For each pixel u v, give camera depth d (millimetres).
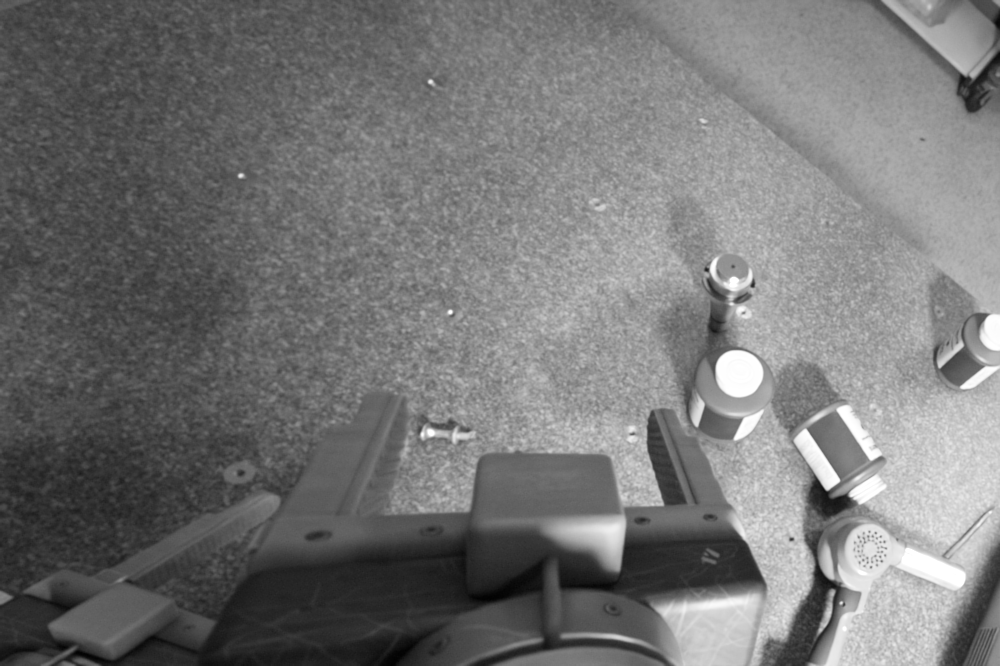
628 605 140
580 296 704
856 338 862
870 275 913
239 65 624
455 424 605
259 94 624
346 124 652
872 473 712
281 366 558
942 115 2495
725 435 698
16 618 343
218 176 585
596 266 724
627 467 664
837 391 818
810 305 845
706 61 2020
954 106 2552
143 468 496
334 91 657
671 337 737
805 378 803
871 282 909
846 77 2306
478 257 667
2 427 468
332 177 629
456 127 704
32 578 450
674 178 814
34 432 475
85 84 562
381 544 140
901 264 949
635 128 813
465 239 667
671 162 820
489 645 116
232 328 551
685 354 738
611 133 794
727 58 2066
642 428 686
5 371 479
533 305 677
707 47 2042
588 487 148
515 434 626
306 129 633
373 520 146
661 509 185
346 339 587
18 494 461
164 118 581
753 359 641
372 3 708
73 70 562
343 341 586
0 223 506
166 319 533
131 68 582
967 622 791
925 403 879
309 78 650
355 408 572
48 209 522
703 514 189
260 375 549
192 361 531
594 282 717
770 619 679
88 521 472
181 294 543
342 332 588
